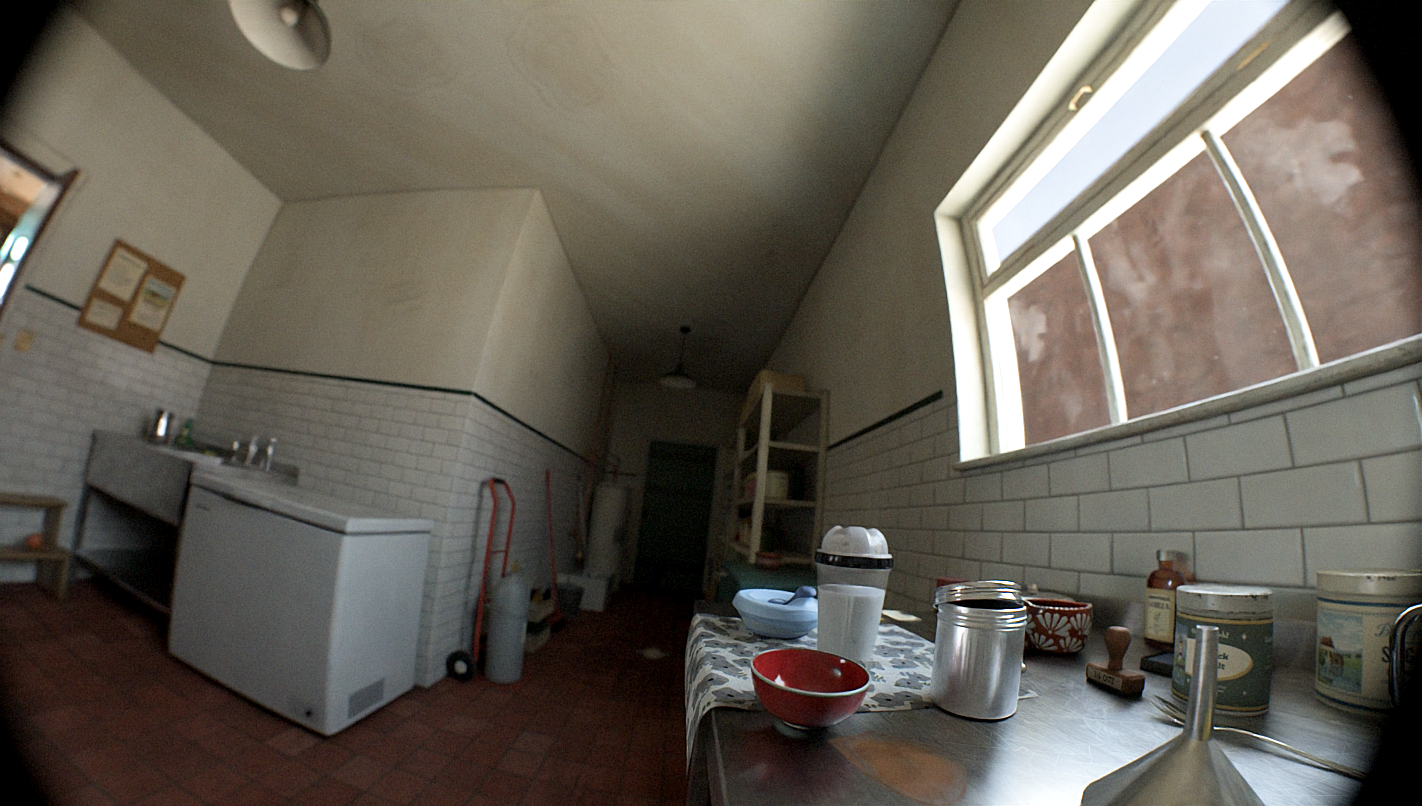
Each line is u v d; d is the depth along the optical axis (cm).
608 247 284.6
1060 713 25.7
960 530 100.6
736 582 142.7
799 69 140.0
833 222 231.3
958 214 124.9
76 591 97.5
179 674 91.8
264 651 101.6
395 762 100.7
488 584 225.2
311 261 212.0
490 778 107.8
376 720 120.1
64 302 97.3
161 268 146.9
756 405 264.7
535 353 268.6
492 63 143.1
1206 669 11.7
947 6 100.8
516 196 224.1
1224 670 19.6
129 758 50.1
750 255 277.1
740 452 326.8
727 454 435.1
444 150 193.8
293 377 192.0
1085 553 59.5
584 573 413.7
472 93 158.2
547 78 152.4
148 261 138.1
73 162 85.3
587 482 461.2
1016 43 75.9
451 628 182.0
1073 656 40.0
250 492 115.1
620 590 463.7
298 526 113.8
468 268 210.9
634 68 147.4
